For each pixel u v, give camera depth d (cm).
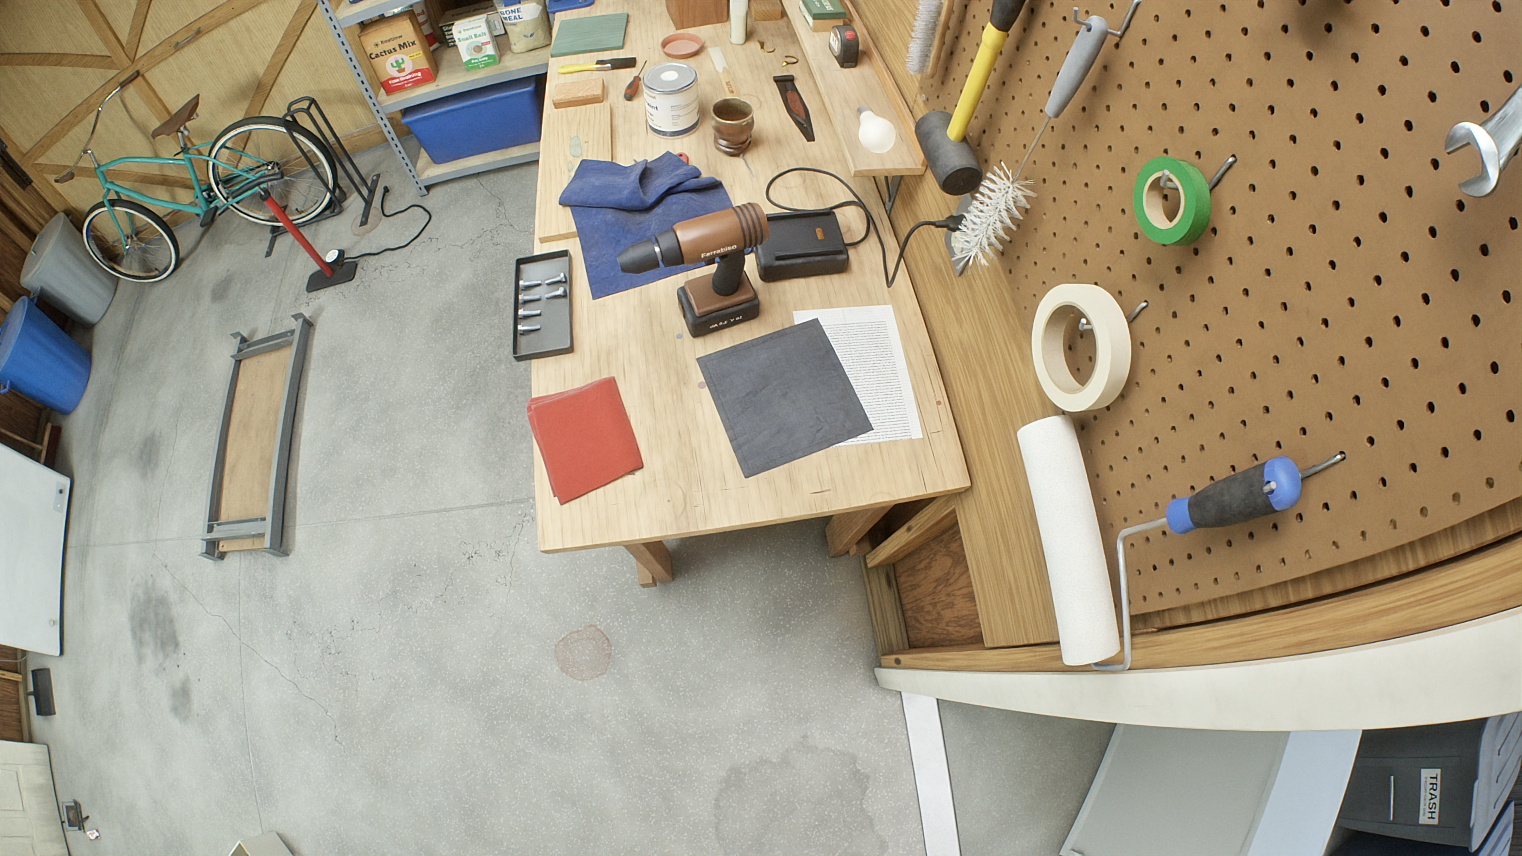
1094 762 149.4
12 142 107.7
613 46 124.4
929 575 139.5
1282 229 26.2
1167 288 39.1
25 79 89.4
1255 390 31.4
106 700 135.8
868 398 93.3
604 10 133.2
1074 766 149.3
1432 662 15.8
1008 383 73.7
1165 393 41.4
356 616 161.9
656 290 99.7
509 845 139.3
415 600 165.1
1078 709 59.4
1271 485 25.7
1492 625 11.8
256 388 186.5
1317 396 25.7
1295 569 28.1
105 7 96.7
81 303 186.5
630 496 87.1
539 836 141.2
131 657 145.4
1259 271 29.2
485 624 163.7
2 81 77.7
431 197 222.6
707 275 92.8
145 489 172.0
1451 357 15.1
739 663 162.3
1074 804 144.6
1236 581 34.1
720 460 89.3
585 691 158.1
